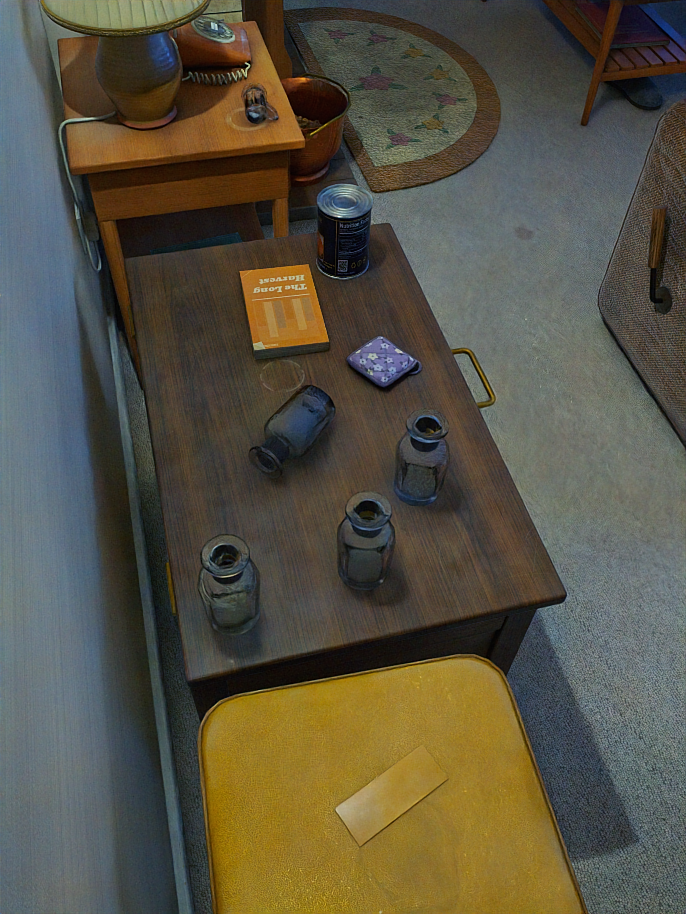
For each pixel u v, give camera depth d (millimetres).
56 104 1639
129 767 955
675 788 1384
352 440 1112
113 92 1429
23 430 702
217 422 1126
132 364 1963
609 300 1961
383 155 2521
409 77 2821
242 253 1352
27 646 575
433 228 2318
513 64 2916
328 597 964
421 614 954
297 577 980
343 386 1173
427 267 2212
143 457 1791
